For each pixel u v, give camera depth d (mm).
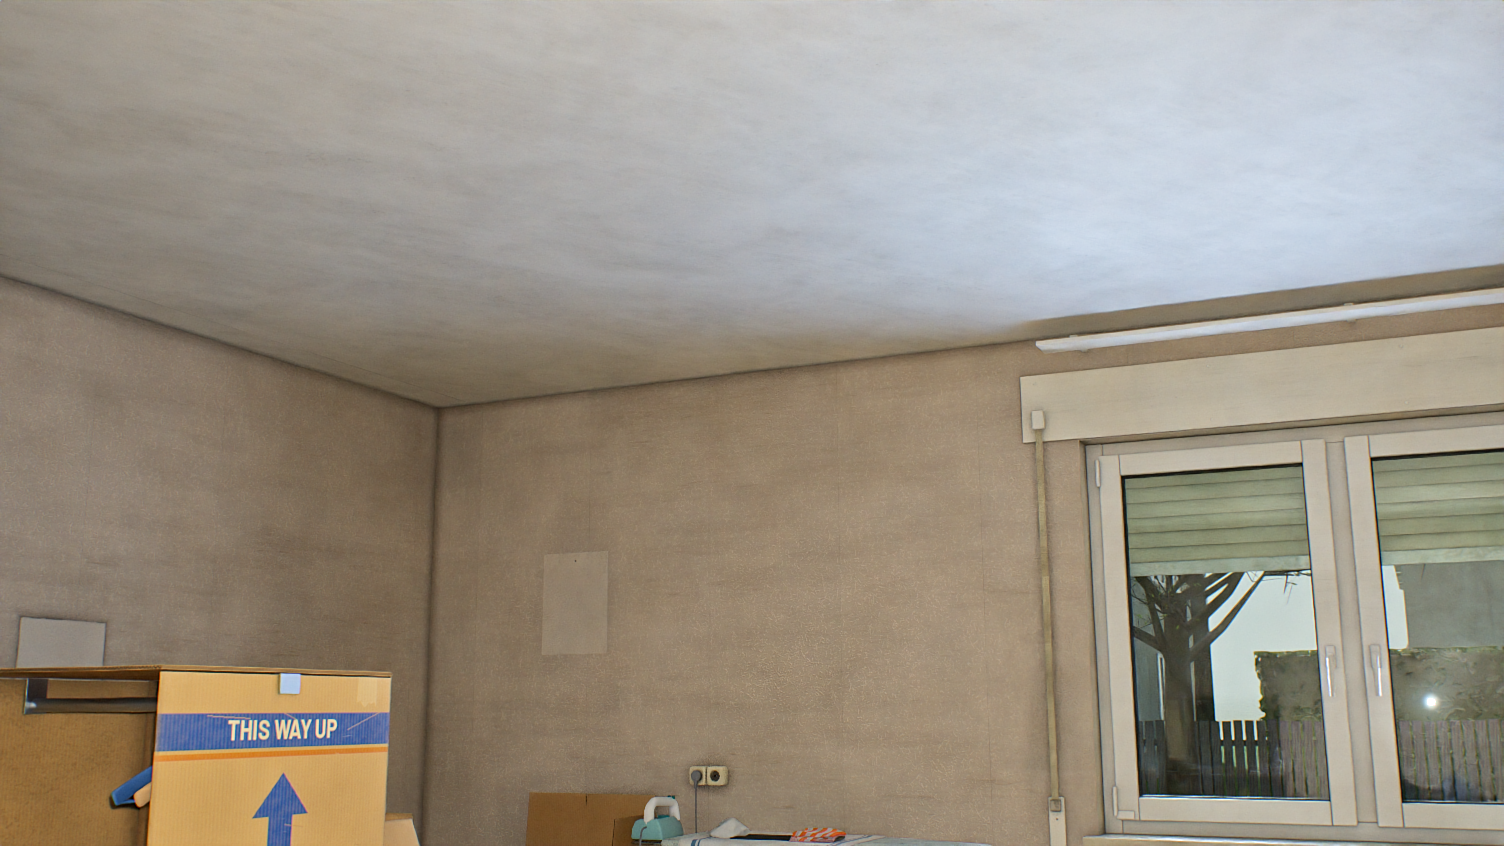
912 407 5085
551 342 4943
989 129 3145
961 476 4960
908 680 4913
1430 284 4314
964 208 3640
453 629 5771
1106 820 4645
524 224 3744
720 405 5423
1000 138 3195
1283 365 4554
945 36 2709
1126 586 4733
